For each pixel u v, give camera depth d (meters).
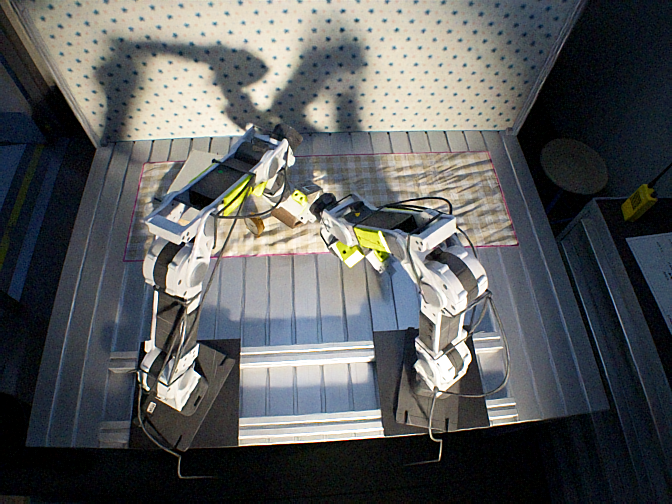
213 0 0.898
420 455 1.580
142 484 1.477
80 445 0.833
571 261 1.284
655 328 1.008
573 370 0.963
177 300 0.644
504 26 1.006
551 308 1.040
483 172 1.247
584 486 1.198
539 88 1.168
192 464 1.525
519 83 1.170
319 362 0.935
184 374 0.719
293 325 1.004
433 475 1.546
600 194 2.007
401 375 0.889
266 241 1.099
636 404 1.031
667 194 1.583
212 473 1.514
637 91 1.699
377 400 0.927
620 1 1.729
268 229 1.117
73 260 1.047
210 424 0.831
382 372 0.900
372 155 1.260
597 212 1.179
